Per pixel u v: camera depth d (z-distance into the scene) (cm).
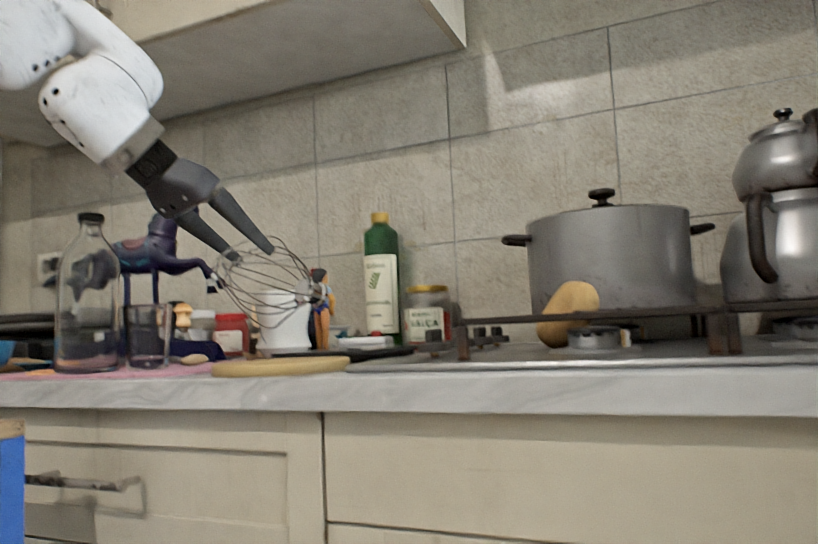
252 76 123.9
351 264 123.2
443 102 117.3
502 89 112.6
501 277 110.5
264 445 60.1
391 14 102.2
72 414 71.2
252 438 60.7
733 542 43.4
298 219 129.1
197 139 141.9
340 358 66.0
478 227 112.8
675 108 100.4
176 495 65.1
